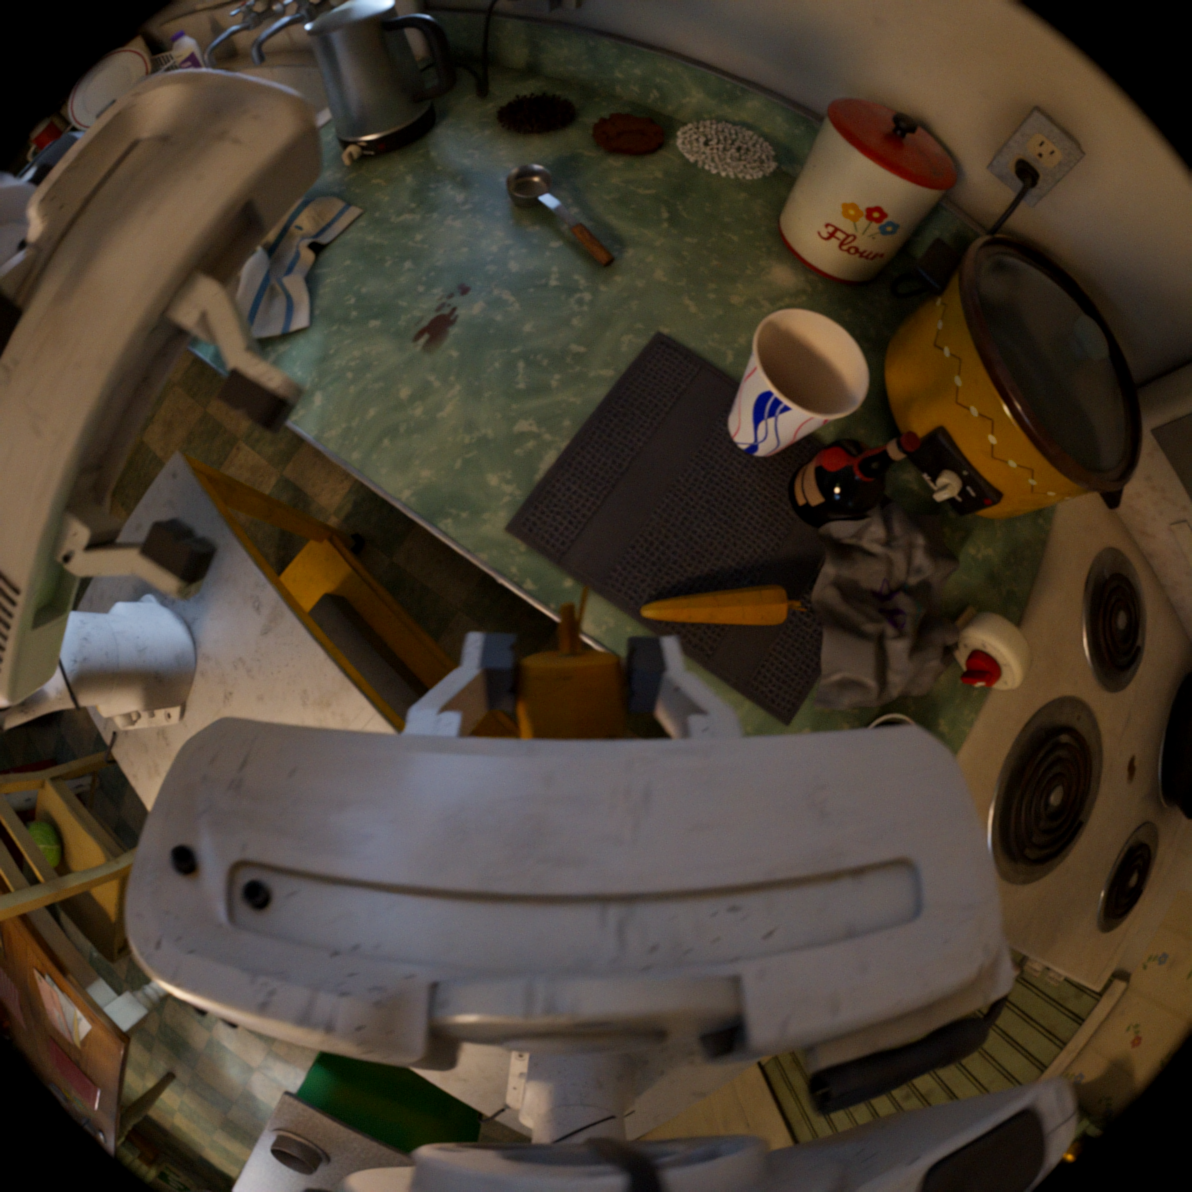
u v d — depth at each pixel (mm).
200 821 87
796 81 363
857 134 296
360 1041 55
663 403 461
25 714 308
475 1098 543
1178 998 261
